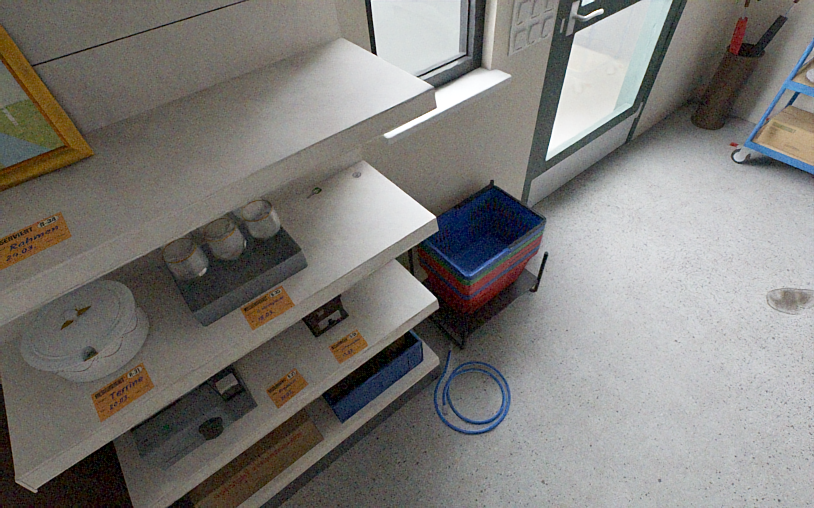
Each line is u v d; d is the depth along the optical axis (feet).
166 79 2.727
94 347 2.633
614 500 4.833
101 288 2.938
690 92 9.773
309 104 2.672
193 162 2.343
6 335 3.030
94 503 3.533
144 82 2.660
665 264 6.955
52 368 2.566
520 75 5.384
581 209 7.906
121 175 2.307
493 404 5.637
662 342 6.060
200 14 2.640
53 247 1.971
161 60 2.649
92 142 2.544
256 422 3.827
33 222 2.097
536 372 5.888
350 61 3.029
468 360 6.071
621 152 8.929
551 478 5.020
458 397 5.729
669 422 5.346
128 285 3.345
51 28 2.250
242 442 3.756
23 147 2.263
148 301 3.227
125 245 2.028
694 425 5.303
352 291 4.718
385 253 3.446
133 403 2.698
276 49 3.056
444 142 5.206
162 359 2.892
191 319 3.093
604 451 5.175
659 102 8.921
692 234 7.336
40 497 2.995
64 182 2.298
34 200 2.212
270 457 4.429
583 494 4.892
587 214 7.811
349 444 5.305
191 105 2.761
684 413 5.405
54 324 2.741
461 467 5.161
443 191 5.808
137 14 2.442
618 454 5.143
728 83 8.507
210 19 2.687
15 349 3.021
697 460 5.045
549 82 5.889
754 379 5.630
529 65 5.381
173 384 2.783
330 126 2.491
